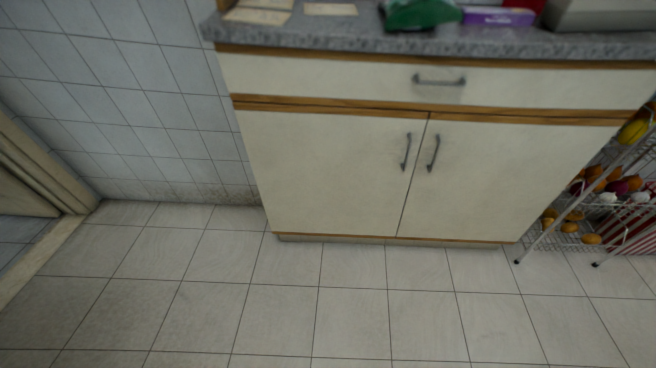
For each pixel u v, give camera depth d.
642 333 1.192
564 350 1.131
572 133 0.838
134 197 1.522
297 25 0.662
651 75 0.716
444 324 1.177
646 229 1.170
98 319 1.125
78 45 0.951
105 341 1.074
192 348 1.071
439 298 1.251
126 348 1.061
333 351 1.090
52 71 1.021
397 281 1.295
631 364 1.111
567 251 1.316
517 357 1.105
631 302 1.280
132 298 1.186
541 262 1.398
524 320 1.203
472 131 0.837
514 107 0.777
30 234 1.365
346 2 0.801
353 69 0.705
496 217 1.149
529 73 0.707
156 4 0.854
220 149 1.257
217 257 1.332
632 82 0.728
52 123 1.184
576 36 0.677
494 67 0.696
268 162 0.947
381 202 1.094
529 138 0.853
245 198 1.510
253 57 0.688
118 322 1.121
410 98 0.761
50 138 1.243
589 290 1.310
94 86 1.054
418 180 0.998
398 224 1.201
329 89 0.746
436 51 0.656
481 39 0.653
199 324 1.130
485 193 1.041
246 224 1.466
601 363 1.107
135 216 1.467
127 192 1.493
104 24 0.901
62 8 0.876
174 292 1.211
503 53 0.659
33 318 1.119
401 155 0.913
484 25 0.715
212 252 1.349
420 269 1.341
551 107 0.776
